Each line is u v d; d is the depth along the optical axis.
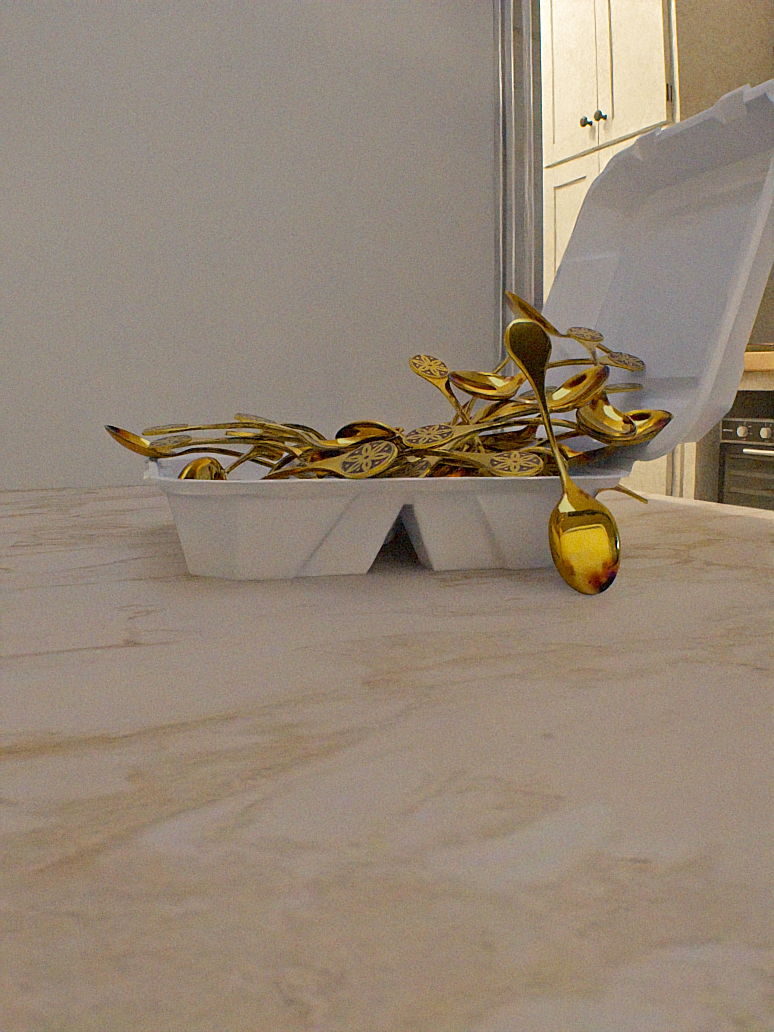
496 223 0.930
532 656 0.263
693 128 0.489
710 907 0.122
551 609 0.325
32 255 0.739
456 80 0.897
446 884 0.132
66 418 0.770
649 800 0.161
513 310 0.502
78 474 0.780
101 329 0.774
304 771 0.176
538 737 0.196
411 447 0.419
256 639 0.279
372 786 0.169
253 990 0.103
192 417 0.821
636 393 0.522
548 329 0.493
